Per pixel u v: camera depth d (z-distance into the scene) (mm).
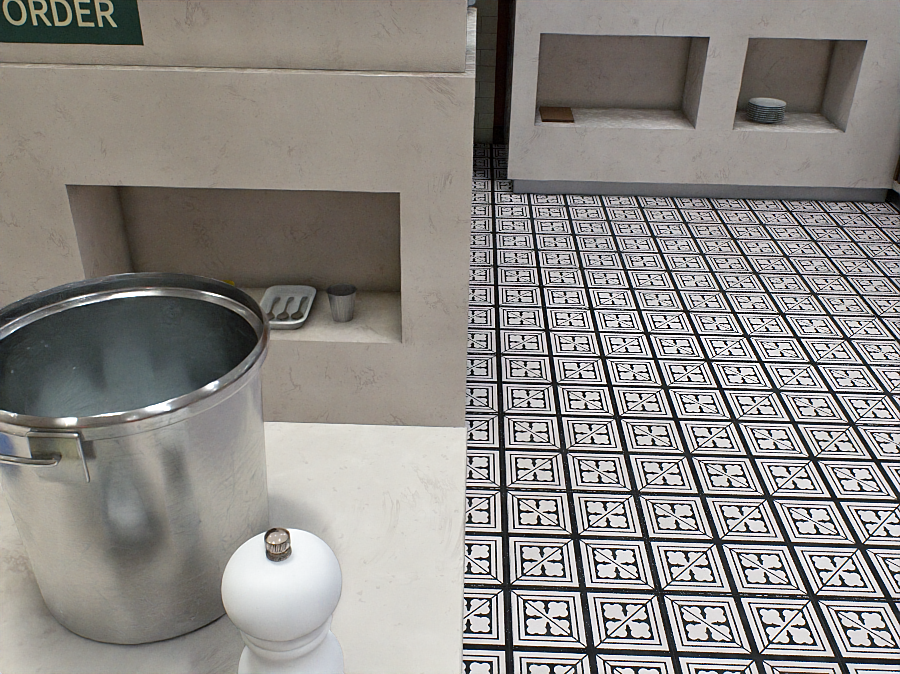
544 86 3742
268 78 1692
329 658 444
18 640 511
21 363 526
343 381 2033
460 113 1714
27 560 568
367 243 2141
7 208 1845
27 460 417
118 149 1773
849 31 3308
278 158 1771
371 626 524
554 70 3707
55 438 414
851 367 2492
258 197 2091
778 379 2430
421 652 508
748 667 1574
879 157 3544
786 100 3738
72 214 1851
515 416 2255
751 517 1927
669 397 2343
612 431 2203
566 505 1954
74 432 416
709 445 2157
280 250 2158
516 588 1733
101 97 1721
